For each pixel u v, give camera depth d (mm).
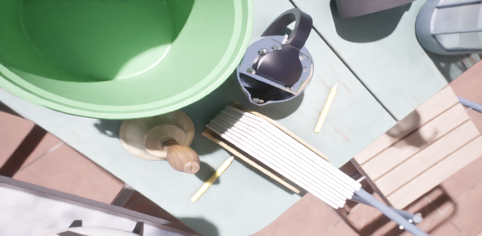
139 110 286
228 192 537
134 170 490
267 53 417
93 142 468
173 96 299
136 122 462
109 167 480
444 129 1007
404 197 1015
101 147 472
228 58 302
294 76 431
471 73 1581
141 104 293
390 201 1004
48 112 446
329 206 1513
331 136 569
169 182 508
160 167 500
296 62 428
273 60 419
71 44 435
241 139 418
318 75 541
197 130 504
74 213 483
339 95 558
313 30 524
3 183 464
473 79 1590
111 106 287
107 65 450
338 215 1535
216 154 519
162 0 453
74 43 435
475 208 1743
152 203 1287
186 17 414
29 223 470
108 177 1225
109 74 453
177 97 298
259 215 560
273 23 486
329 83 549
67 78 385
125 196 1045
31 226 471
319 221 1512
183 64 380
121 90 369
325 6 521
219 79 290
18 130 1121
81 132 461
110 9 439
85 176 1203
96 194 1225
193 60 363
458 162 1044
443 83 609
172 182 509
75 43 436
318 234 1523
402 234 1651
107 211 504
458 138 1027
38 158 1153
